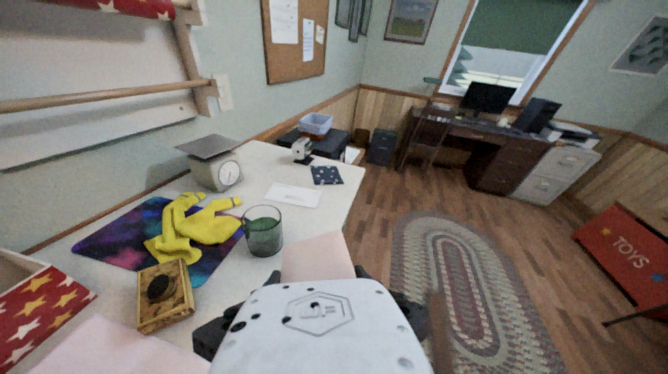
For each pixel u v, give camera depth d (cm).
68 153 39.2
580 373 109.7
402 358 7.7
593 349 120.4
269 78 88.2
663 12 174.3
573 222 226.4
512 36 212.8
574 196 262.1
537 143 204.2
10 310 23.9
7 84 29.5
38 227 38.3
